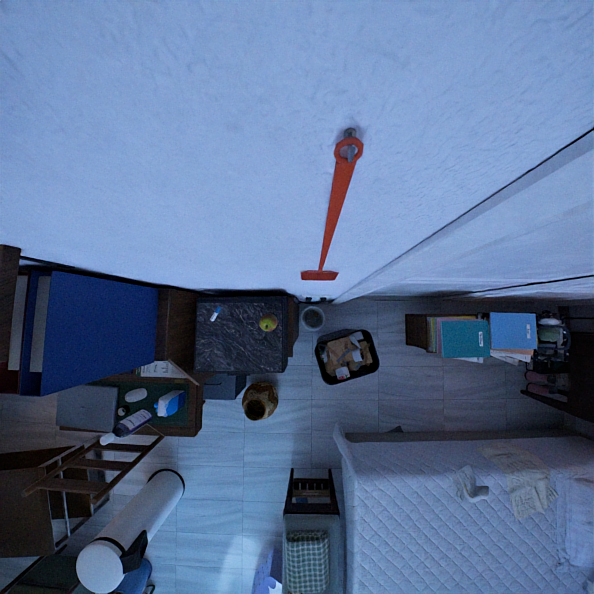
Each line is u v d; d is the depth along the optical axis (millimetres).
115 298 555
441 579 1075
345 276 550
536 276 807
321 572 1096
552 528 1093
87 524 1597
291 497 1358
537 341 1242
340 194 160
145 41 73
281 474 1629
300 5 64
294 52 77
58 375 420
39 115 100
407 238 273
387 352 1704
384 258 372
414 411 1665
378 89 91
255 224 237
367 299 1737
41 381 390
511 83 85
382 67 82
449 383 1682
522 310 1728
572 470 1117
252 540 1587
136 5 63
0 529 1184
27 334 402
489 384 1679
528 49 72
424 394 1676
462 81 86
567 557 1066
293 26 70
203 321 824
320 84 89
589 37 66
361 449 1356
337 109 101
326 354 1251
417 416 1662
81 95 91
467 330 1228
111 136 115
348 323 1724
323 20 68
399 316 1728
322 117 105
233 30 71
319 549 1107
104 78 85
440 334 1268
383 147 124
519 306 1731
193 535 1591
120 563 1034
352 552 1124
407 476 1124
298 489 1485
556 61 75
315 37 73
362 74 85
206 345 817
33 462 1484
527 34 68
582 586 1062
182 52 77
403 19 67
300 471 1631
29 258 371
